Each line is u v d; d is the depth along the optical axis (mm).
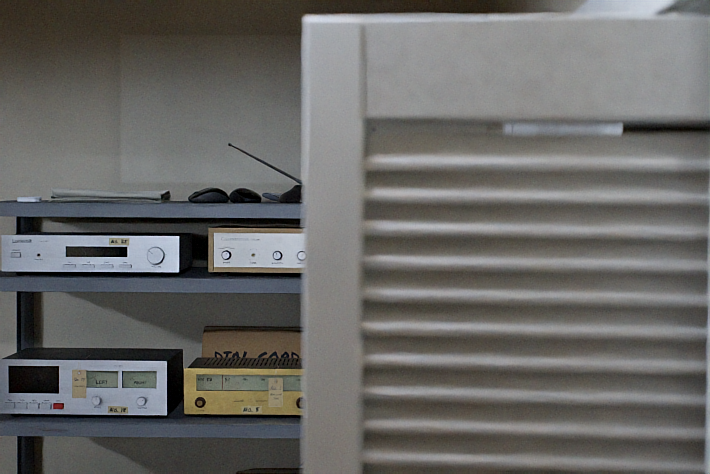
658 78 1161
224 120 3661
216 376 3298
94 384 3284
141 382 3280
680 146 1175
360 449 1210
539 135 1197
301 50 3651
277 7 3647
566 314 1191
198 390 3288
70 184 3675
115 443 3703
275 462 3699
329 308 1202
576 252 1184
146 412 3269
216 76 3657
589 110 1169
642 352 1182
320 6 3645
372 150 1203
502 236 1203
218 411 3288
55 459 3707
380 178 1207
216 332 3554
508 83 1176
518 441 1203
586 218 1183
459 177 1200
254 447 3698
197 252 3678
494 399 1191
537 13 2513
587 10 1807
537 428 1187
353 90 1191
